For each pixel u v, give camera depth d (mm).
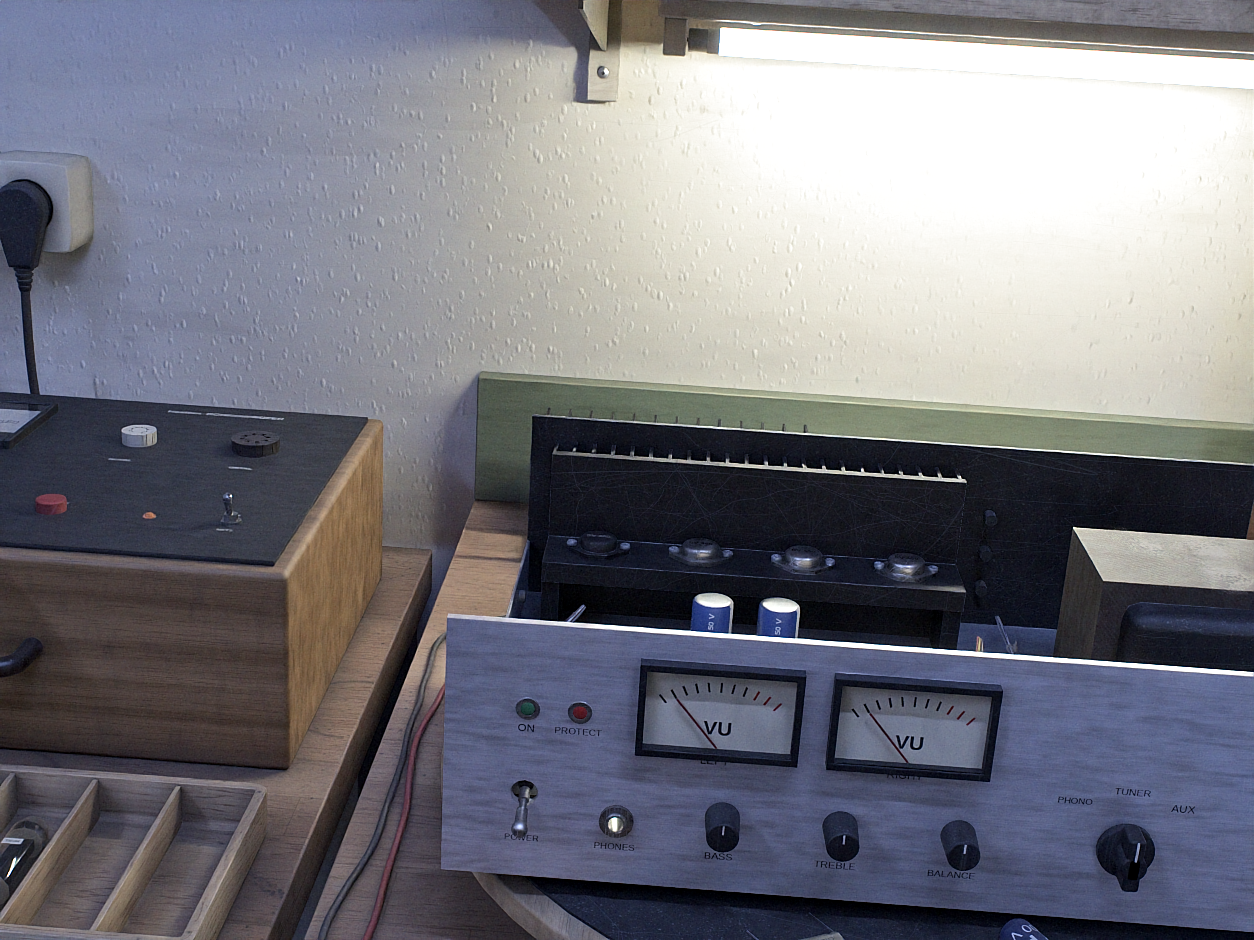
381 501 1244
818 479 948
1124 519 973
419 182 1239
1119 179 1212
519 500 1298
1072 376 1262
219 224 1258
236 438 1133
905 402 1266
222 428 1179
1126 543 878
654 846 720
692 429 968
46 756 993
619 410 1270
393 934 761
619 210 1238
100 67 1224
